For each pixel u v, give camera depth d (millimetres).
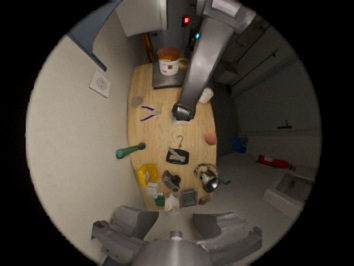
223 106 1249
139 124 324
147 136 326
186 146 333
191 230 176
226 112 1252
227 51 580
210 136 284
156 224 222
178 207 241
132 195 250
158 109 327
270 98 429
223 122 1248
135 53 289
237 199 277
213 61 67
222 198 346
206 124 337
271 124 507
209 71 84
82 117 91
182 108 178
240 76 789
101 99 150
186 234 156
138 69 319
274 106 400
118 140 253
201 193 339
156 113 318
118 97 243
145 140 326
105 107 174
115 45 109
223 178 584
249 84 675
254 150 828
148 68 322
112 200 132
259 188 248
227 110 1253
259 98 628
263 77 379
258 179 332
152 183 306
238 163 772
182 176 333
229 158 1041
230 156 1114
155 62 278
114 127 231
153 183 305
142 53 403
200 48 55
